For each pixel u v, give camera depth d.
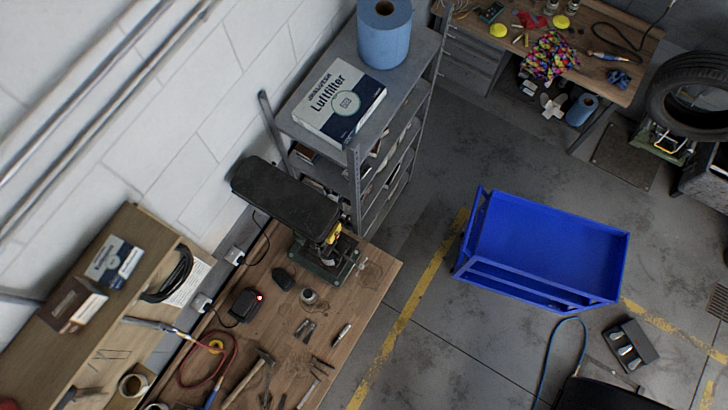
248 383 2.235
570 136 3.684
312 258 2.162
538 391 3.060
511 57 3.721
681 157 3.023
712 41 2.832
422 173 3.572
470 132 3.689
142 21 0.963
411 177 3.561
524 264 2.584
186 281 1.899
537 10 3.035
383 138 2.222
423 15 3.083
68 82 0.950
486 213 2.583
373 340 3.168
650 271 3.334
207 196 1.729
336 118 1.785
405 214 3.463
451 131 3.691
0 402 1.096
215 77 1.393
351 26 1.996
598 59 2.913
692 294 3.281
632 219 3.462
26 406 1.133
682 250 3.386
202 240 1.881
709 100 3.192
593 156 3.615
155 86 1.184
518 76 3.663
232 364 2.262
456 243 3.393
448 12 1.856
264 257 2.437
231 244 2.174
